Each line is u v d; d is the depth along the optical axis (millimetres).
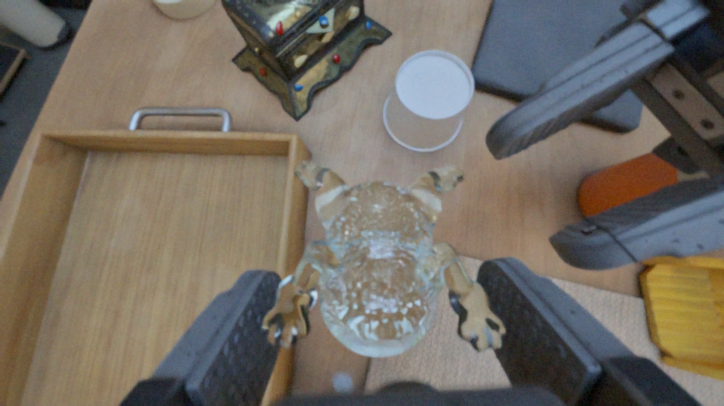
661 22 65
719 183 65
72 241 265
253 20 219
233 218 264
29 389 236
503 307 84
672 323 225
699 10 62
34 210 240
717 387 220
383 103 295
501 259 90
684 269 238
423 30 314
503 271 83
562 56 278
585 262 76
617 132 278
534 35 284
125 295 252
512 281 78
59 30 1286
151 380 51
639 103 263
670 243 63
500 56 280
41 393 235
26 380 237
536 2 294
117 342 243
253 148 257
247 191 270
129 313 248
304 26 237
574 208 262
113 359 240
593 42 280
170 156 282
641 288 244
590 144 276
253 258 255
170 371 54
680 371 224
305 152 257
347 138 288
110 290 253
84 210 272
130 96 310
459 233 261
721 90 70
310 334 246
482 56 281
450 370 232
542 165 273
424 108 233
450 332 238
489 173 273
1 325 219
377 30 303
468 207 267
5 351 222
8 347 224
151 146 263
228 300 75
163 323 245
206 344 60
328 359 241
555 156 275
